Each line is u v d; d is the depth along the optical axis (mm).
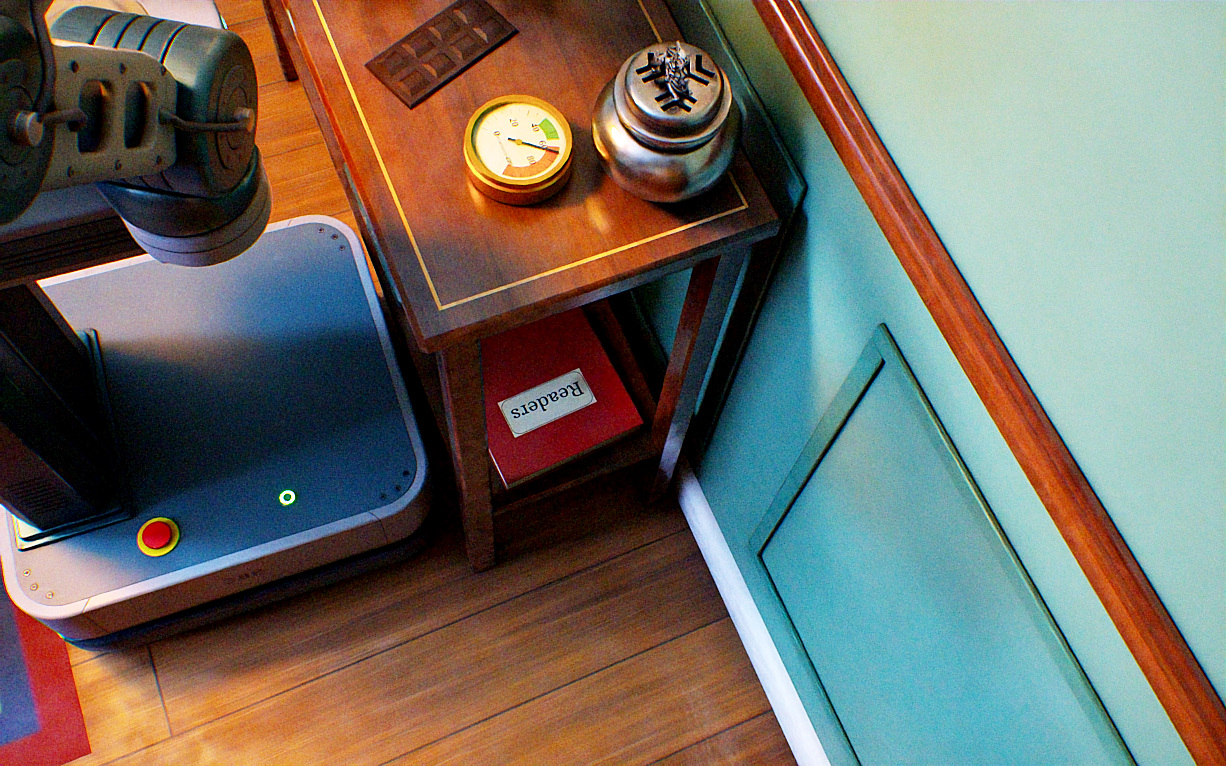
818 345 1110
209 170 775
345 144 1023
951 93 774
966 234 811
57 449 1265
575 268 990
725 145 969
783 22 931
